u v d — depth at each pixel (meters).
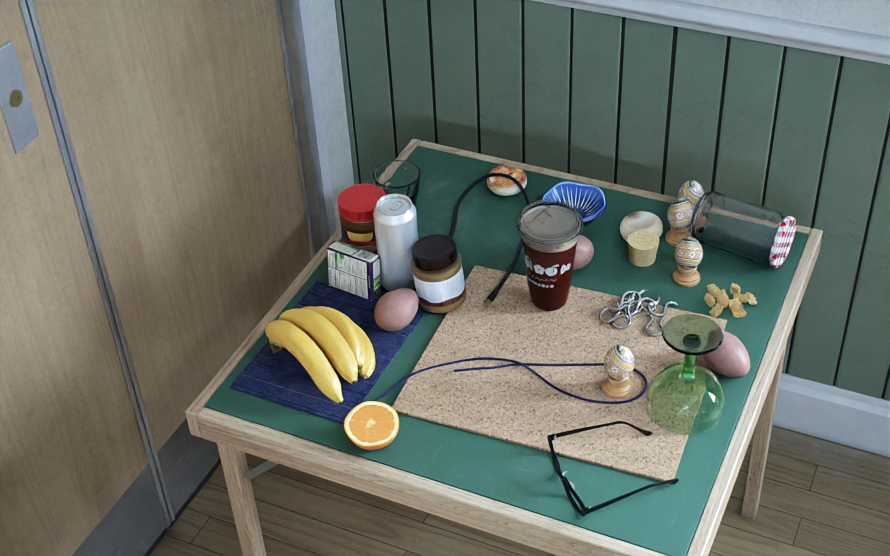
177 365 2.431
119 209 2.142
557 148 2.552
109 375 2.231
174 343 2.403
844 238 2.401
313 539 2.545
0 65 1.798
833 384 2.629
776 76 2.255
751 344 1.920
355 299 2.025
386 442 1.750
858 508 2.561
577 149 2.533
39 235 1.968
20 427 2.037
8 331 1.954
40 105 1.899
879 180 2.297
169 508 2.526
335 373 1.821
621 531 1.658
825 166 2.325
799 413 2.692
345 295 2.033
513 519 1.683
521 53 2.451
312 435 1.805
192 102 2.266
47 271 2.006
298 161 2.681
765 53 2.237
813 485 2.611
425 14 2.488
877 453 2.670
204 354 2.515
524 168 2.291
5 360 1.964
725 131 2.367
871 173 2.294
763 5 2.191
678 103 2.373
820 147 2.305
